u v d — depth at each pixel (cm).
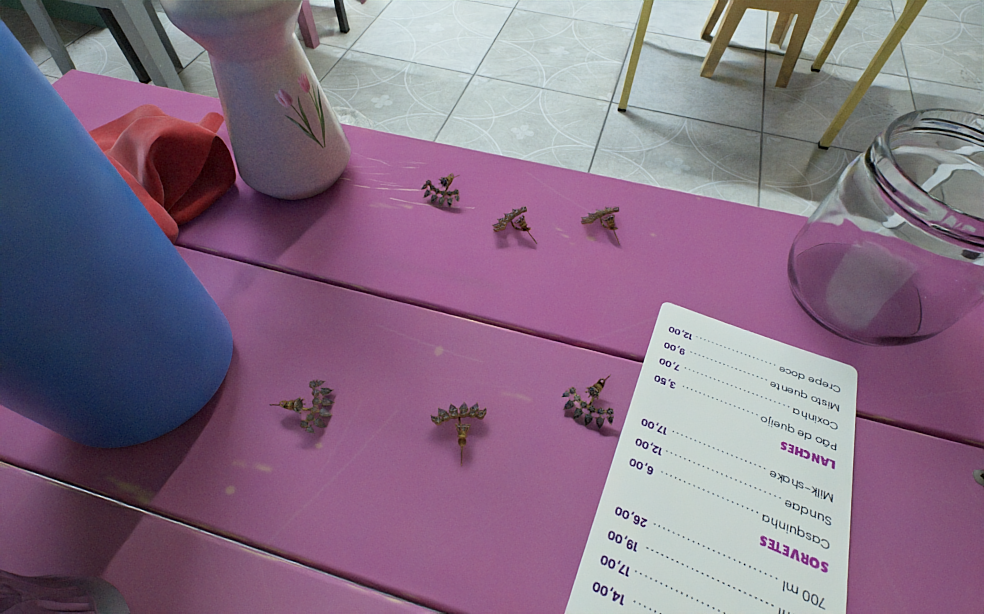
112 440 23.2
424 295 30.2
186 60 175.4
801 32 157.2
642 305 30.0
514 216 32.9
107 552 22.4
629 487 24.0
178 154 32.1
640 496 23.8
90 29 186.0
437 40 184.4
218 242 32.3
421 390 26.8
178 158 32.3
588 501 23.8
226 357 26.1
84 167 16.8
